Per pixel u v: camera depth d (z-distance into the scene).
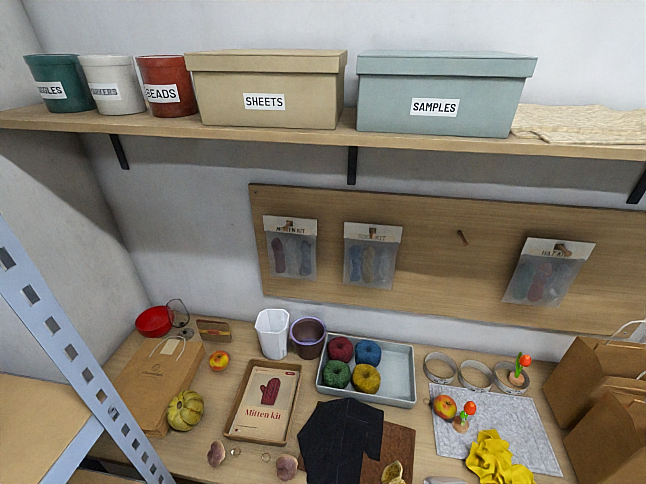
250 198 0.863
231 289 1.102
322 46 0.653
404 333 1.080
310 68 0.483
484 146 0.484
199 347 1.016
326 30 0.636
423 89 0.474
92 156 0.894
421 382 0.970
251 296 1.105
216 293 1.126
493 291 0.900
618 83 0.605
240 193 0.881
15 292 0.331
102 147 0.872
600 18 0.559
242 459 0.792
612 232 0.749
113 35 0.708
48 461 0.400
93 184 0.925
